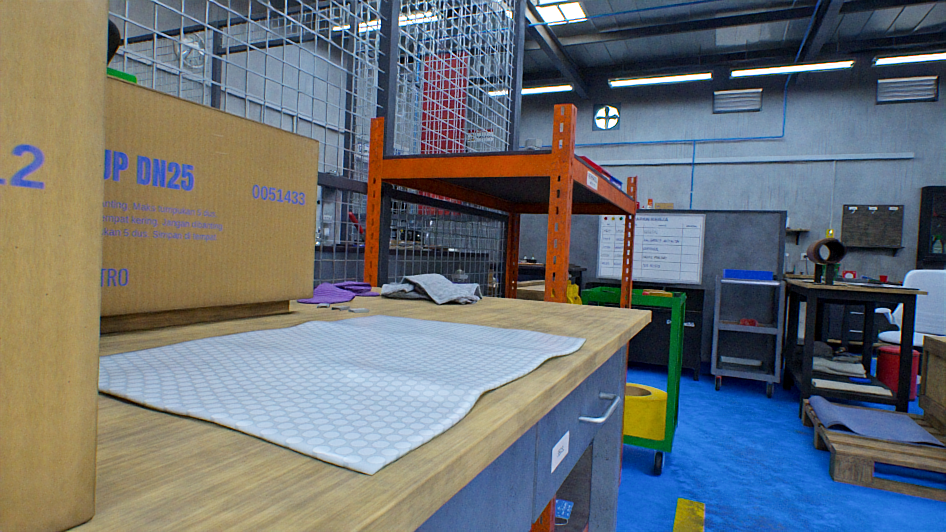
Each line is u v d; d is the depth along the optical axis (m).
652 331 4.452
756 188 7.010
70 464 0.187
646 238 4.918
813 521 2.025
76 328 0.187
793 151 6.834
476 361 0.498
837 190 6.642
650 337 4.459
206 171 0.632
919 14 5.509
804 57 6.436
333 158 6.342
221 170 0.651
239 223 0.681
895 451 2.442
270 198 0.725
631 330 0.852
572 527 1.616
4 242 0.166
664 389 3.987
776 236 4.504
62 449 0.185
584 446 0.786
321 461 0.260
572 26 6.187
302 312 0.816
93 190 0.189
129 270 0.556
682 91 7.376
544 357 0.516
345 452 0.264
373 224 1.483
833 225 6.662
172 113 0.589
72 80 0.181
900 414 3.061
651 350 4.456
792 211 6.843
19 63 0.167
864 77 6.519
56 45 0.176
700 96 7.282
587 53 6.938
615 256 5.034
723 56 6.715
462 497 0.395
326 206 6.277
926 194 6.125
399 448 0.273
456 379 0.417
